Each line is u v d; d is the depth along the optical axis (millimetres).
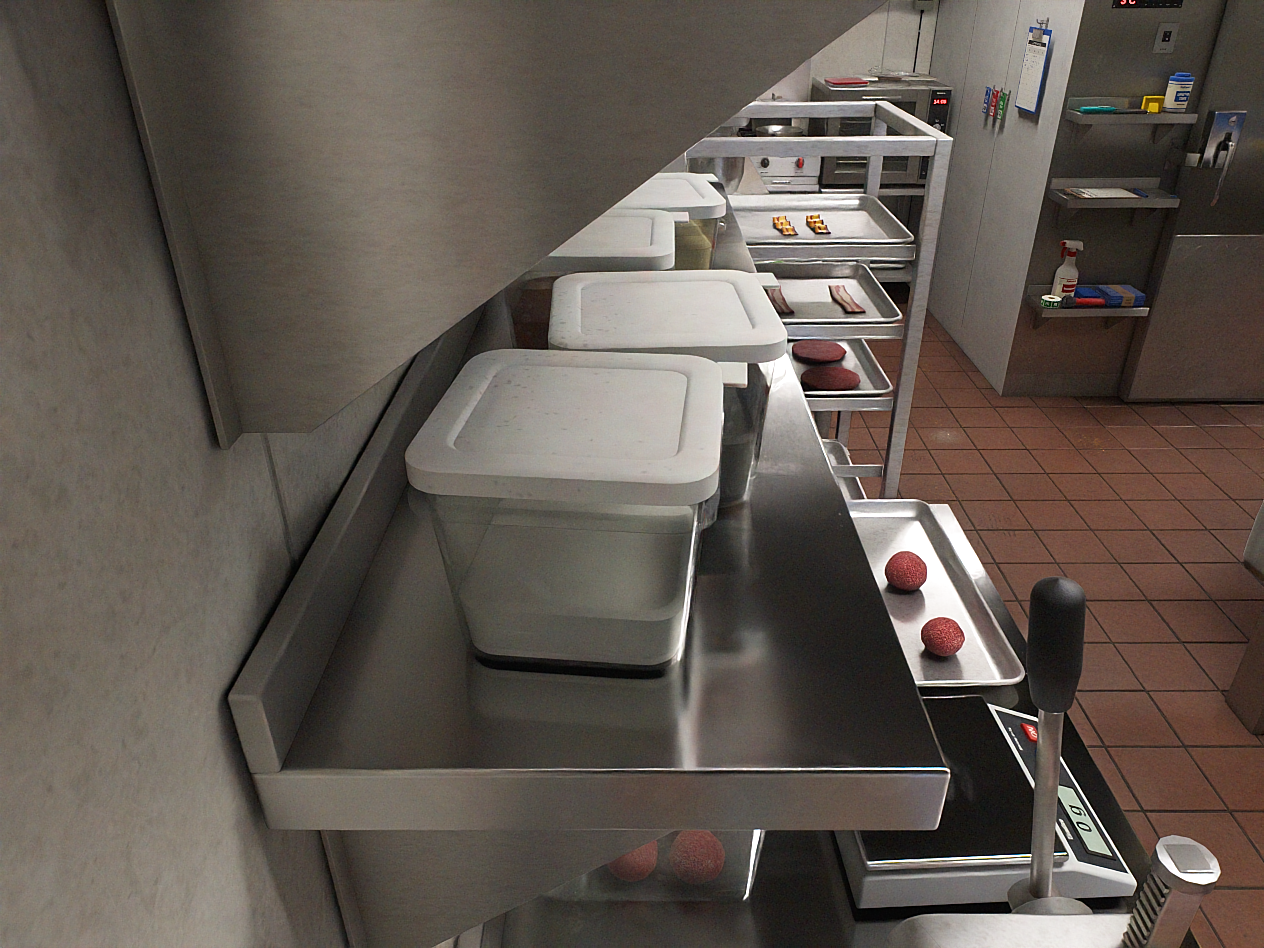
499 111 293
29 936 237
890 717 384
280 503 409
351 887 481
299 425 349
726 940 884
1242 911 1891
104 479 270
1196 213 3624
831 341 1849
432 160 300
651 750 369
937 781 360
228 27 281
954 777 963
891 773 359
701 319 501
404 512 530
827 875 945
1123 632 2675
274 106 292
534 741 374
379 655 421
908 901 896
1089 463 3577
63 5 252
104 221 271
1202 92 3469
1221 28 3355
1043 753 597
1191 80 3355
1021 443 3729
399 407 562
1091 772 1062
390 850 469
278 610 386
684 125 295
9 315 230
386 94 291
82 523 260
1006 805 931
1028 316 3932
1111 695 2447
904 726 379
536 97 291
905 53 5063
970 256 4492
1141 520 3210
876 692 397
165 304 306
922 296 1448
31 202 238
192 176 303
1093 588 2862
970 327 4495
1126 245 3778
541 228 311
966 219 4545
